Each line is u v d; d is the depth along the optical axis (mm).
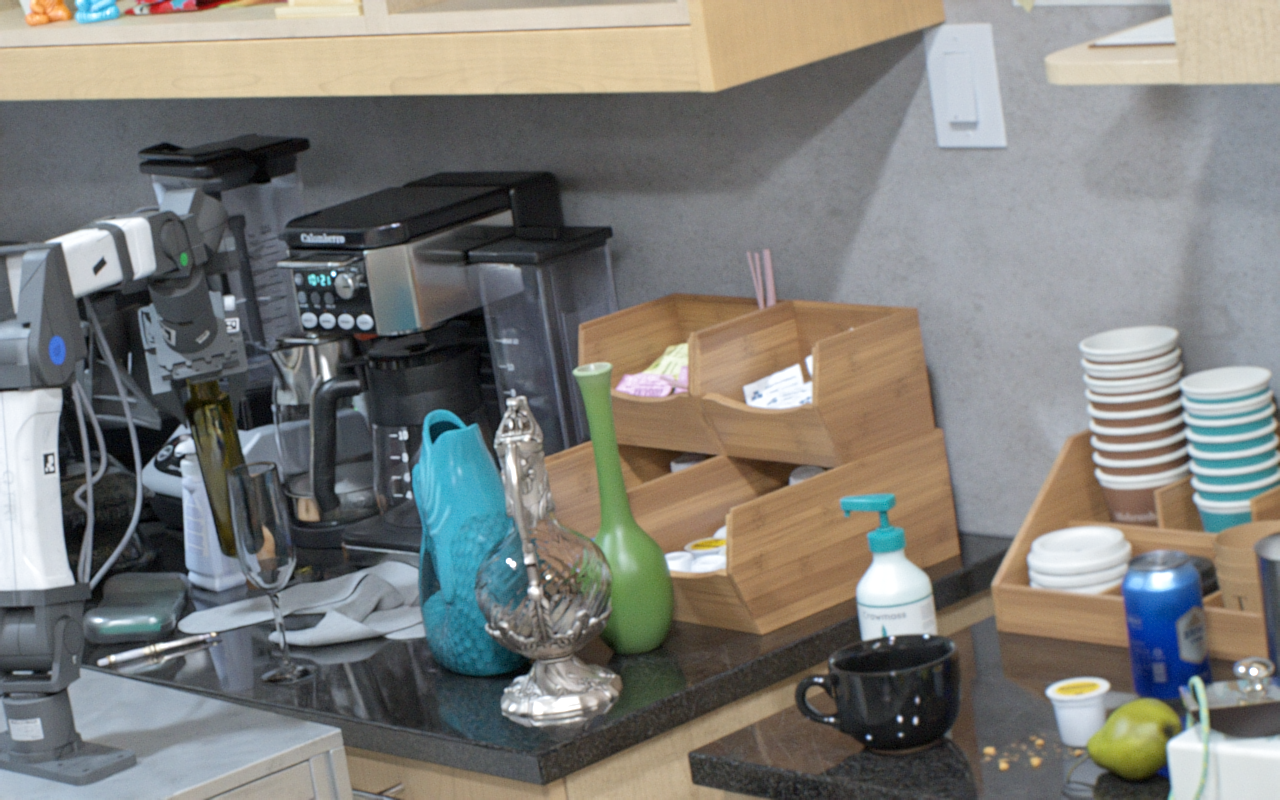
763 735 3307
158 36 4131
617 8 3547
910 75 3712
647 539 3597
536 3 3678
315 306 4028
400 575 4042
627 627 3589
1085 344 3498
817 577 3640
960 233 3719
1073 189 3590
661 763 3494
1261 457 3389
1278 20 2938
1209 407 3379
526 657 3626
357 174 4441
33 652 3450
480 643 3598
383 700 3615
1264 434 3387
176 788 3342
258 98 4549
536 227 3983
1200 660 3179
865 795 3135
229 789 3364
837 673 3187
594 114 4088
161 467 4415
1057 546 3461
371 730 3557
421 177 4349
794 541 3618
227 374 3776
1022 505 3758
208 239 3722
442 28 3753
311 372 4186
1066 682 3155
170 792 3333
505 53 3683
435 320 3974
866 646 3255
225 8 4165
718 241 3992
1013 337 3704
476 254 3982
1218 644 3284
